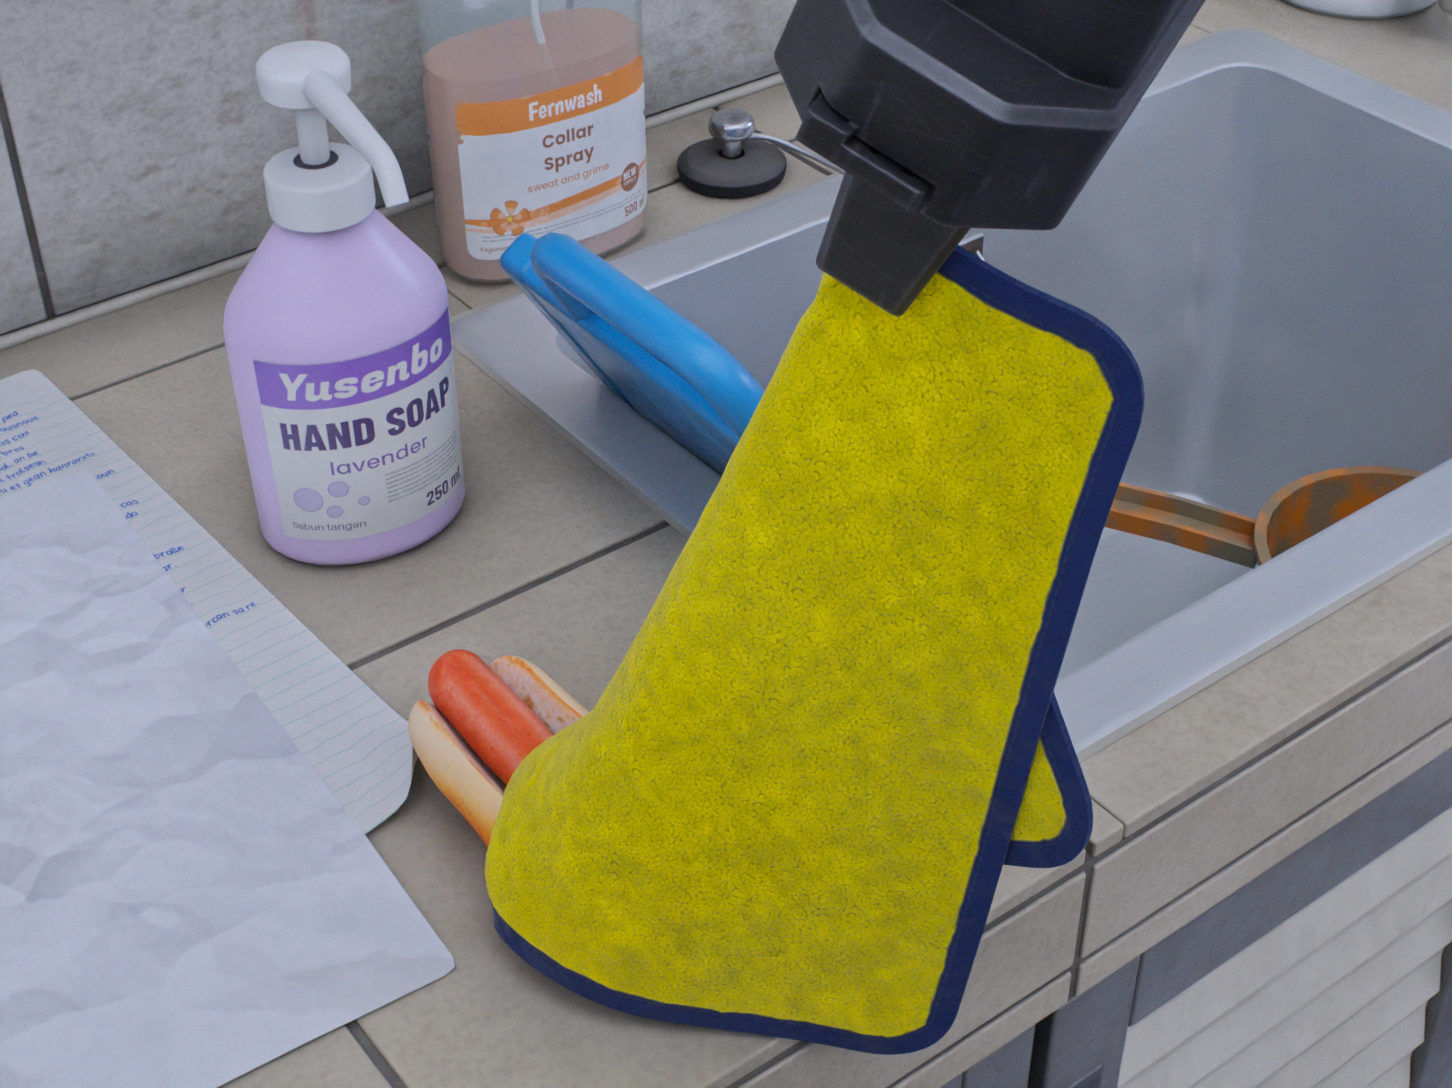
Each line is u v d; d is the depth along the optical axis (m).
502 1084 0.524
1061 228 0.976
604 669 0.650
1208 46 1.012
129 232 0.815
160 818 0.597
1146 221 1.014
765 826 0.492
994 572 0.437
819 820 0.490
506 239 0.823
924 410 0.423
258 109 0.824
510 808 0.545
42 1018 0.540
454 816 0.599
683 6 0.931
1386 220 0.968
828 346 0.423
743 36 0.961
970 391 0.417
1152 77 0.338
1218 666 0.648
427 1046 0.534
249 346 0.640
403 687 0.644
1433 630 0.662
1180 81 0.982
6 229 0.783
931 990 0.515
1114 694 0.637
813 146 0.324
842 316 0.419
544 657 0.655
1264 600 0.673
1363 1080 0.853
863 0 0.315
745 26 0.959
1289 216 1.014
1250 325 1.059
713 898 0.507
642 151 0.845
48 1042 0.534
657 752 0.487
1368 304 0.993
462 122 0.792
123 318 0.821
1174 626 0.663
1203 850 0.632
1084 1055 0.663
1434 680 0.676
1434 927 0.821
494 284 0.839
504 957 0.557
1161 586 1.074
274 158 0.634
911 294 0.399
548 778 0.531
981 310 0.405
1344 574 0.683
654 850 0.502
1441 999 0.856
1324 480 0.981
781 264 0.874
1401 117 0.949
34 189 0.782
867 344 0.419
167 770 0.614
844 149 0.322
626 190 0.843
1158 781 0.608
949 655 0.453
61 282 0.808
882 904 0.502
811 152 0.902
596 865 0.513
